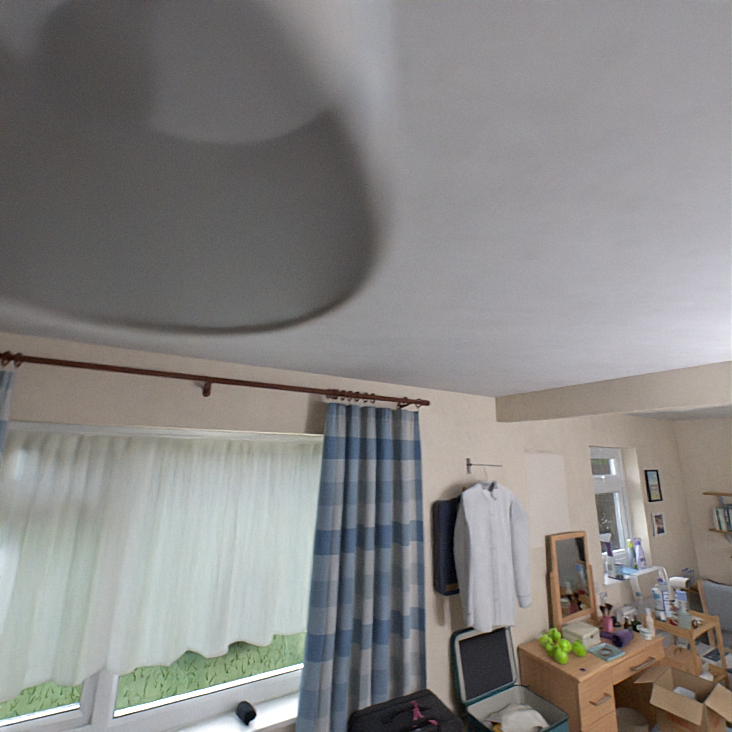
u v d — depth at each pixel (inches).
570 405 84.48
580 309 41.26
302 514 71.76
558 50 14.91
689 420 153.19
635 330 47.58
